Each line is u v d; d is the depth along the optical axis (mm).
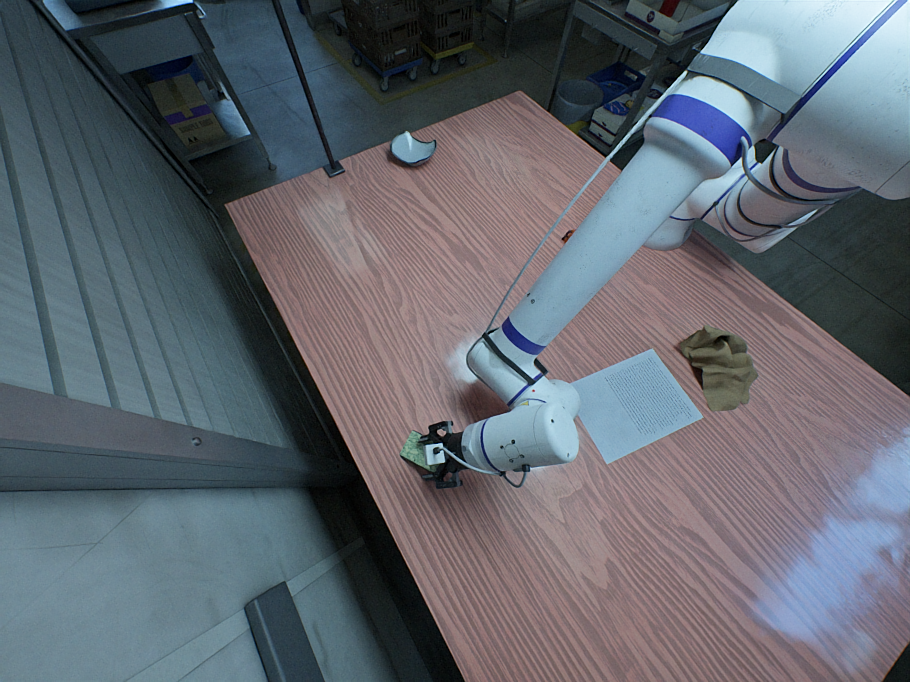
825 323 1952
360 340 873
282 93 2830
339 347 863
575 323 907
